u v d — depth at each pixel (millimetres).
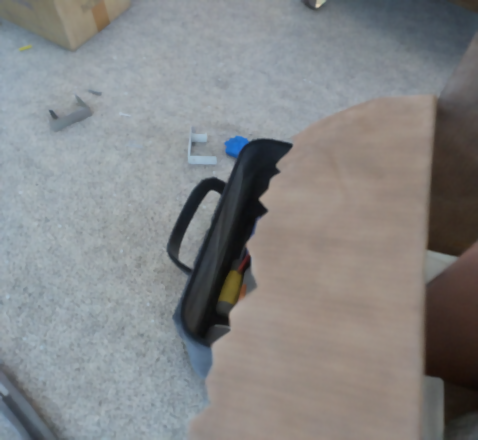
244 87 1000
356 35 1125
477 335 471
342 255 403
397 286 370
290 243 428
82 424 599
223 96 980
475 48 454
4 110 915
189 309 518
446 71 1057
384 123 493
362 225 418
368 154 472
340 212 435
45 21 995
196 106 957
